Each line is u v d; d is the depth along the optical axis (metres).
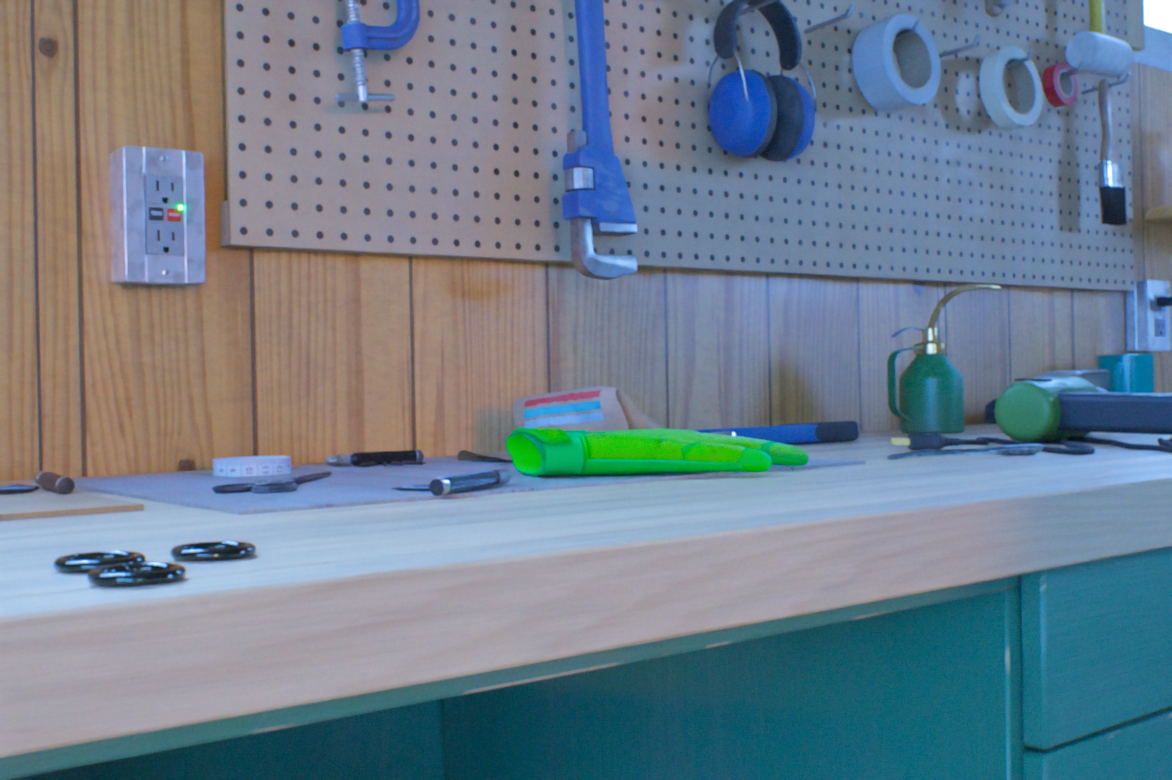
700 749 1.032
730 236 1.559
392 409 1.306
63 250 1.112
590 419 1.170
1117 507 0.821
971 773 0.835
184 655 0.453
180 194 1.132
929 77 1.687
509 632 0.536
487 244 1.346
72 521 0.724
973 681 0.833
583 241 1.347
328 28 1.238
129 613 0.441
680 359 1.543
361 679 0.494
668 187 1.499
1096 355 2.093
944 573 0.712
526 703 1.214
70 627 0.429
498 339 1.385
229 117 1.177
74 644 0.430
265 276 1.225
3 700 0.416
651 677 1.076
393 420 1.307
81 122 1.122
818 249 1.653
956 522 0.719
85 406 1.122
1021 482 0.851
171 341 1.169
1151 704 0.882
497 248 1.354
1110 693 0.851
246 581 0.482
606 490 0.862
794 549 0.640
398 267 1.312
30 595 0.458
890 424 1.776
